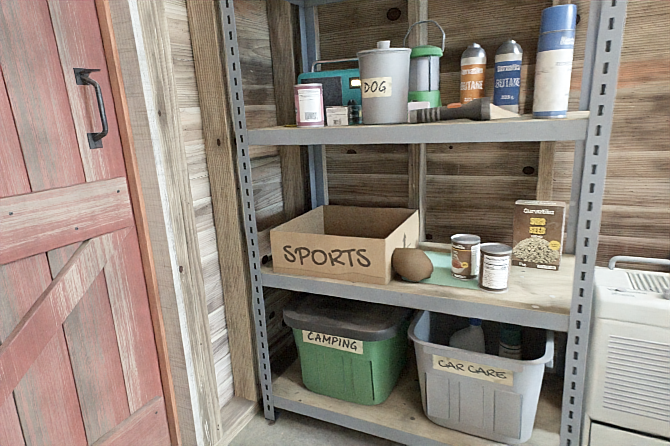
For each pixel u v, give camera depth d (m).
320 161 1.656
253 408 1.494
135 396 1.155
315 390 1.436
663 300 1.051
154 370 1.205
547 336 1.202
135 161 1.068
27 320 0.885
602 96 0.860
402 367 1.527
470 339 1.400
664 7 1.223
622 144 1.337
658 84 1.269
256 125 1.559
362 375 1.328
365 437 1.385
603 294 1.094
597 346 1.119
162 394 1.238
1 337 0.864
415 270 1.167
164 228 1.093
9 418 0.889
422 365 1.240
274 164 1.674
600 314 1.096
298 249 1.282
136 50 0.987
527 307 1.034
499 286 1.106
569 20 0.901
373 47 1.577
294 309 1.420
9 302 0.871
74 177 0.968
